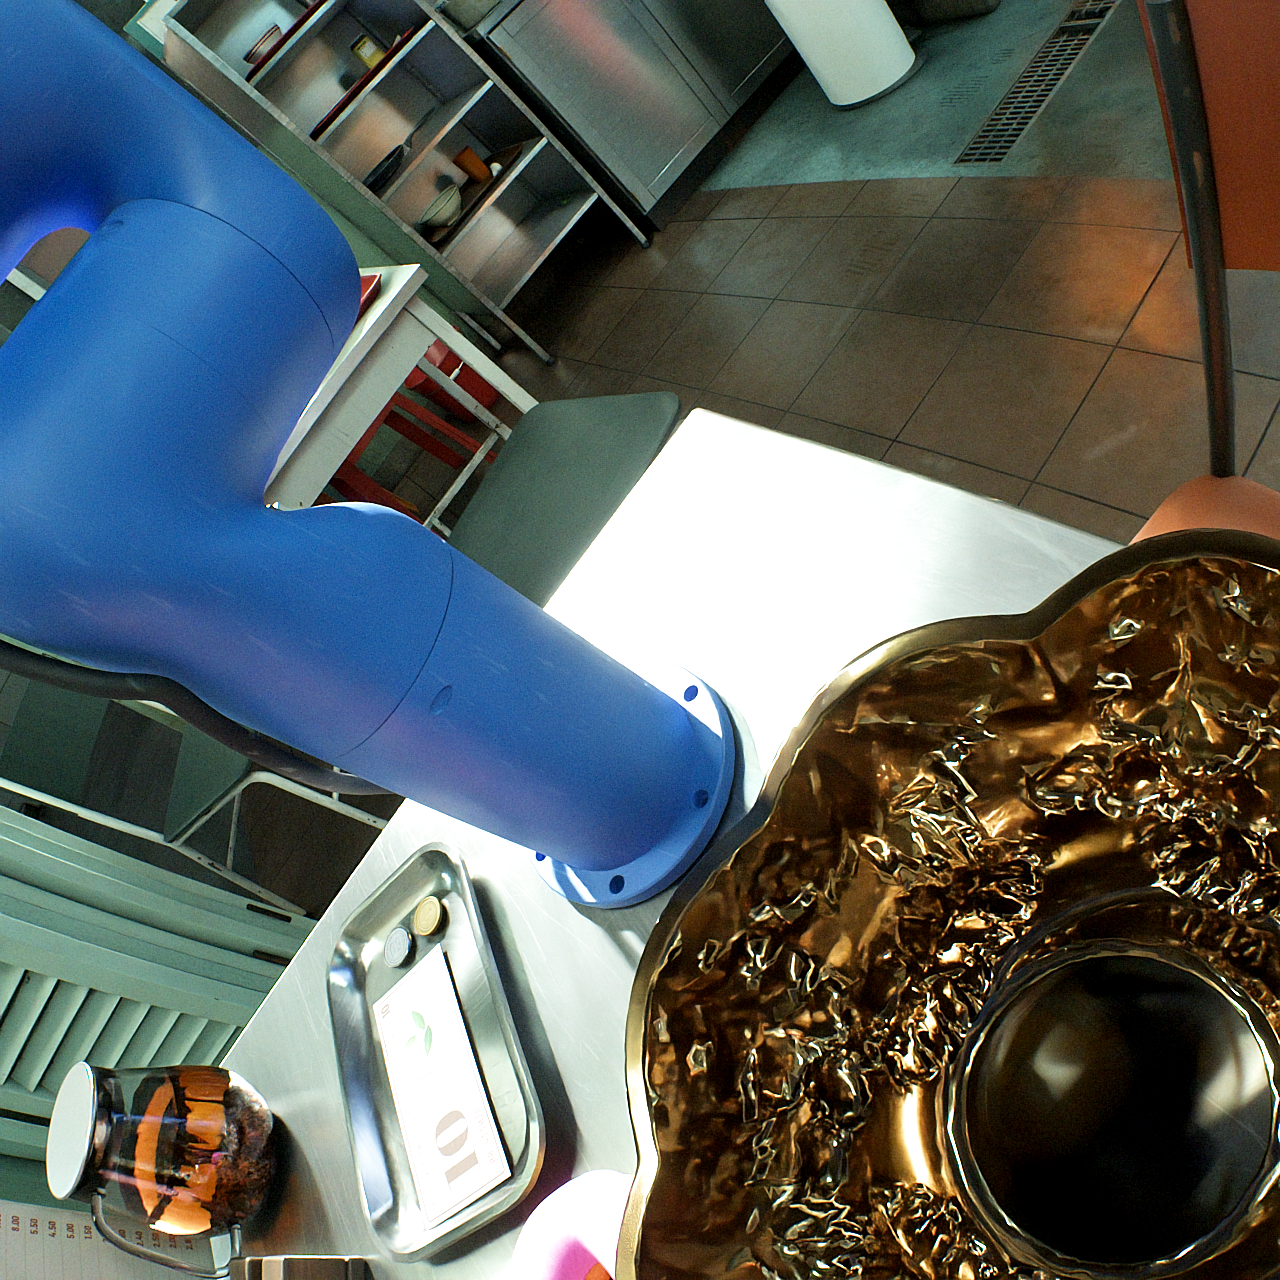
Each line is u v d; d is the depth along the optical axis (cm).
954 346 143.1
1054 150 150.8
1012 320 136.7
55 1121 36.3
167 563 19.6
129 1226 36.6
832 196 196.5
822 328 171.2
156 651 20.8
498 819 30.9
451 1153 33.6
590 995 34.1
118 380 18.7
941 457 132.9
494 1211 29.2
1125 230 128.5
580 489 113.9
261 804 233.9
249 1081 46.8
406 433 240.1
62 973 88.6
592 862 34.8
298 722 24.7
